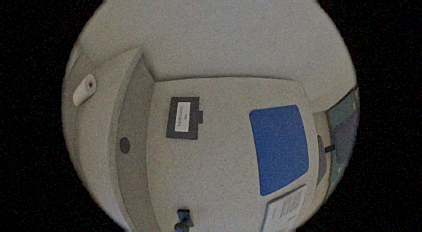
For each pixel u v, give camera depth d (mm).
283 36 201
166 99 280
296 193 147
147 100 255
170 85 299
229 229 129
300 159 203
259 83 307
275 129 244
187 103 258
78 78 115
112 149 101
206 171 209
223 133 245
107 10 59
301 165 194
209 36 225
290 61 284
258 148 226
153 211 145
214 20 184
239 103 278
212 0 136
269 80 314
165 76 345
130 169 141
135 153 174
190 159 220
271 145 227
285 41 214
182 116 244
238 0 133
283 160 208
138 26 158
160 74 332
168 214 149
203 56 284
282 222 98
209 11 162
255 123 251
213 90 293
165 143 232
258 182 193
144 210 116
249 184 193
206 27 201
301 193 139
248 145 233
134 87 194
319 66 266
